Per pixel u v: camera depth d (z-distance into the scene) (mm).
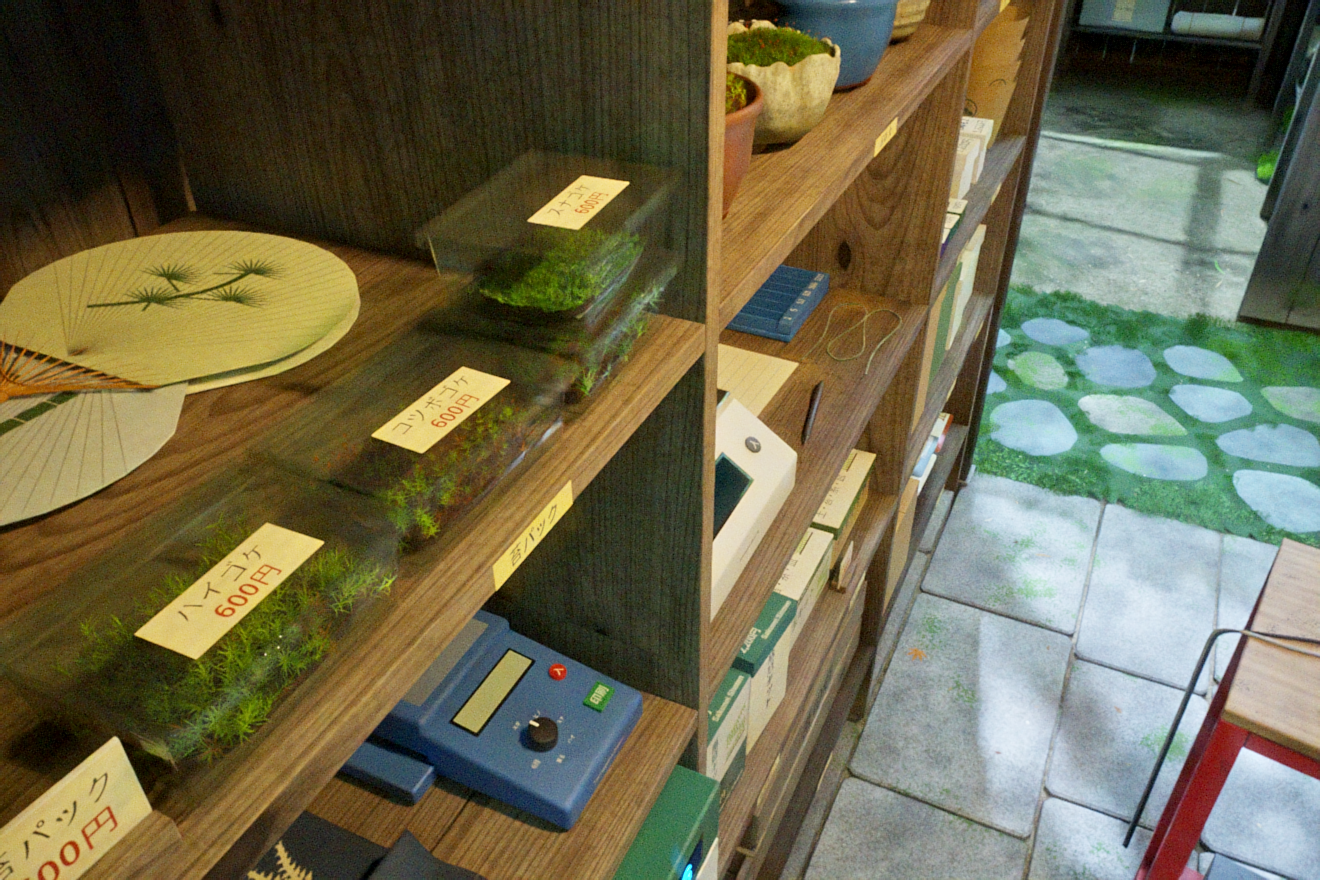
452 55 662
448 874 756
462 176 710
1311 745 1035
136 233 836
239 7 716
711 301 684
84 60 759
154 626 390
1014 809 1869
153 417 584
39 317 671
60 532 517
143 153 827
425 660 466
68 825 341
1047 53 2032
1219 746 1097
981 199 1826
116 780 353
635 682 926
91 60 764
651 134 631
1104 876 1763
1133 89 5273
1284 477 2652
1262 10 5120
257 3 707
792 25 1023
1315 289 3152
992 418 2875
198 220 826
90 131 782
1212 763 1113
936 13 1298
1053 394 2967
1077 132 4762
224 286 707
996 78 1922
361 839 803
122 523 522
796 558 1463
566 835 809
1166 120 4884
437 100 686
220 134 788
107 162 800
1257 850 1802
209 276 719
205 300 690
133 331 656
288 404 610
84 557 502
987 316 2327
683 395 728
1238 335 3241
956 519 2526
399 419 501
